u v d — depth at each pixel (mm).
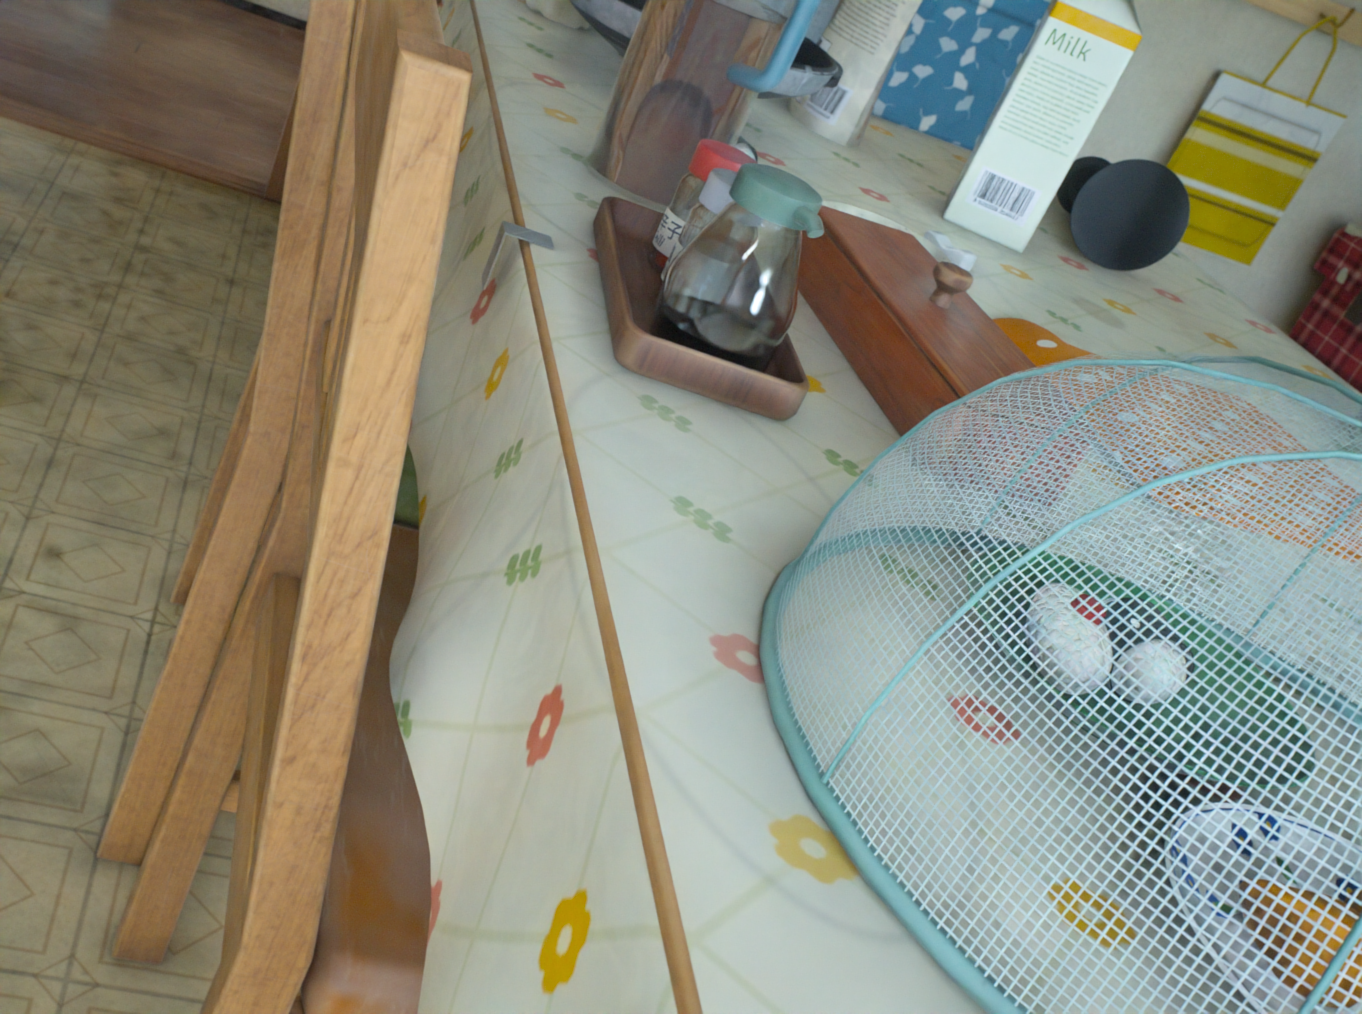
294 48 3554
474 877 522
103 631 1491
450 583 641
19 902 1181
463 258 916
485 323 809
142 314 2103
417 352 533
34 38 2931
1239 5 2657
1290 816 514
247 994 681
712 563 560
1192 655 566
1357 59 2730
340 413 542
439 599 640
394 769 810
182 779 1088
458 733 580
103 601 1531
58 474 1695
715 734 464
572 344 697
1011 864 463
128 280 2179
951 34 2566
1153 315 1196
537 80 1124
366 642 594
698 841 416
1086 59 1153
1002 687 561
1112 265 1284
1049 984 389
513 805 515
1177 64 2698
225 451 1485
